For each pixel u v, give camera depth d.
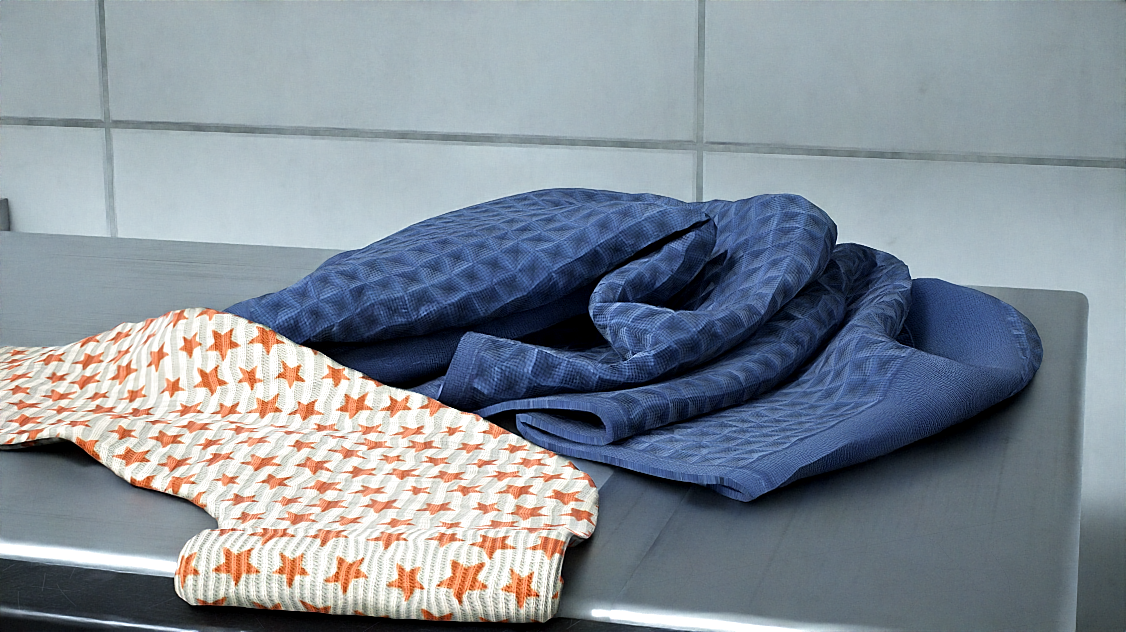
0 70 0.958
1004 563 0.438
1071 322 0.668
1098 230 0.830
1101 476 0.854
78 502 0.480
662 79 0.868
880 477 0.499
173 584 0.431
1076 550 0.454
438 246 0.587
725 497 0.484
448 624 0.408
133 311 0.685
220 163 0.936
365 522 0.454
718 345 0.557
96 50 0.941
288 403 0.541
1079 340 0.645
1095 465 0.853
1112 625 0.867
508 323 0.593
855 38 0.840
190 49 0.927
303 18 0.908
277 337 0.552
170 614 0.413
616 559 0.441
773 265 0.582
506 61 0.886
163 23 0.928
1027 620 0.405
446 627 0.407
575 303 0.603
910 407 0.520
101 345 0.589
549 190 0.673
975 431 0.540
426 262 0.581
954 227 0.847
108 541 0.452
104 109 0.947
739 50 0.855
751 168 0.866
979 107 0.832
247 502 0.468
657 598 0.417
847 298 0.628
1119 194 0.825
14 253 0.788
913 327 0.619
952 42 0.829
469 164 0.901
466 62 0.891
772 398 0.560
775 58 0.852
